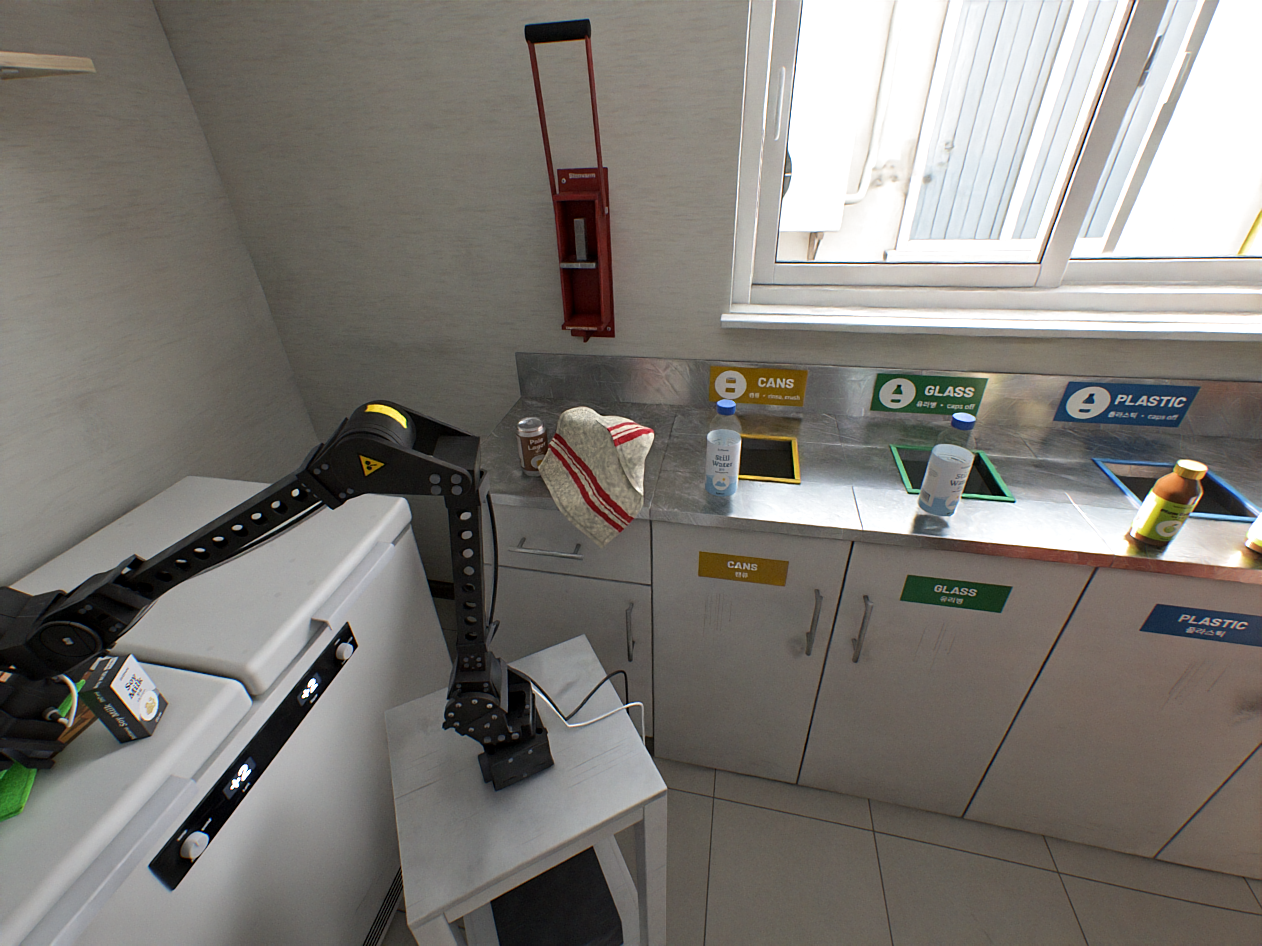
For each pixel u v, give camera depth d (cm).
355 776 109.4
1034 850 135.8
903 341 130.1
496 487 120.3
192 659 84.5
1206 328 112.9
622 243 132.9
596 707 89.9
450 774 81.6
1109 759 119.7
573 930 106.0
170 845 72.6
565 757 83.0
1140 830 128.8
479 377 161.4
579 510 114.3
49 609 62.7
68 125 114.9
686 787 151.6
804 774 146.7
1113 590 98.9
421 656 130.4
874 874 132.7
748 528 108.4
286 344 170.9
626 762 82.0
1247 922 122.7
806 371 137.3
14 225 107.7
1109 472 113.8
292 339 169.4
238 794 82.2
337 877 106.6
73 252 117.0
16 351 109.3
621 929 108.2
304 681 93.3
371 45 123.0
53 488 116.7
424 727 88.2
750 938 123.6
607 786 79.1
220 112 138.3
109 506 127.2
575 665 97.1
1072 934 122.4
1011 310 127.2
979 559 101.7
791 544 109.4
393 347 162.7
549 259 138.9
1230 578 91.9
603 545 116.5
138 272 129.4
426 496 191.0
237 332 155.5
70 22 114.1
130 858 64.2
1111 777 122.3
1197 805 120.8
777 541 109.8
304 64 128.2
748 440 133.7
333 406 179.5
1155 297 120.7
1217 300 118.7
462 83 122.8
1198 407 122.2
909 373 132.0
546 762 80.8
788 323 129.0
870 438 130.7
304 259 154.3
